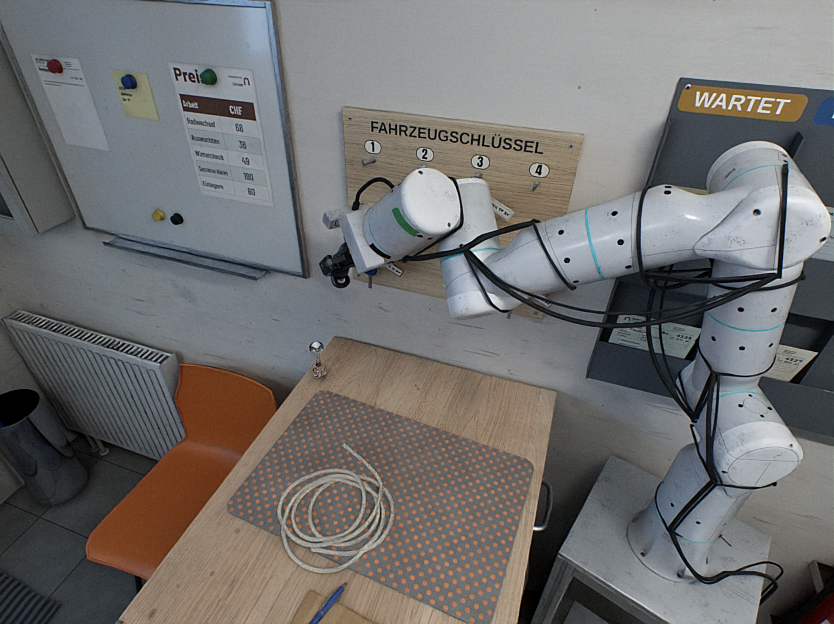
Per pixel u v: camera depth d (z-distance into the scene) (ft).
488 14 2.653
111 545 4.688
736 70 2.431
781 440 2.411
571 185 2.961
